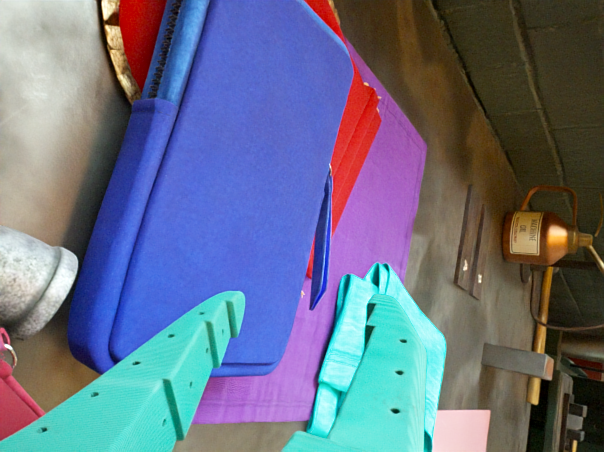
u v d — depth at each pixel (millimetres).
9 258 135
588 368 2193
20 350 165
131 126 166
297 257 225
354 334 333
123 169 162
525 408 985
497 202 699
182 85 164
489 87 584
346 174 314
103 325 151
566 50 490
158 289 162
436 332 446
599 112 582
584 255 1172
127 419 77
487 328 690
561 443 1276
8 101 158
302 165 217
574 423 1276
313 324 313
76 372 182
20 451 70
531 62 521
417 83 435
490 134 648
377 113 353
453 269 548
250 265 197
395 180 403
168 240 163
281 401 289
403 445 71
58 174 173
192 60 167
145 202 159
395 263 414
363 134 330
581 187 800
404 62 410
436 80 474
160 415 87
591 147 666
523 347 928
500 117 645
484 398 698
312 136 221
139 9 186
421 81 443
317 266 252
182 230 166
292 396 298
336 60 232
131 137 164
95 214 185
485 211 628
